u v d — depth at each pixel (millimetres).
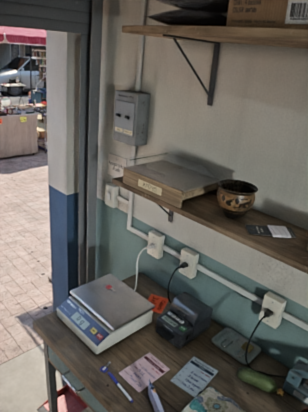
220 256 1429
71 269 2154
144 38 1480
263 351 1368
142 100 1496
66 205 1983
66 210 1994
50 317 1444
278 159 1169
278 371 1271
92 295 1448
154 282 1736
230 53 1213
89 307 1378
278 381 1228
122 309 1384
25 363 2265
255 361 1311
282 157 1158
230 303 1440
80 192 1866
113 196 1799
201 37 1047
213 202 1297
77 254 2151
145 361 1274
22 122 6244
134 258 1836
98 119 1703
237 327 1439
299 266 943
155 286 1706
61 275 2209
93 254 1961
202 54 1295
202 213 1198
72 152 1899
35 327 1402
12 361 2268
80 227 1941
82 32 1568
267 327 1333
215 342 1364
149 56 1481
